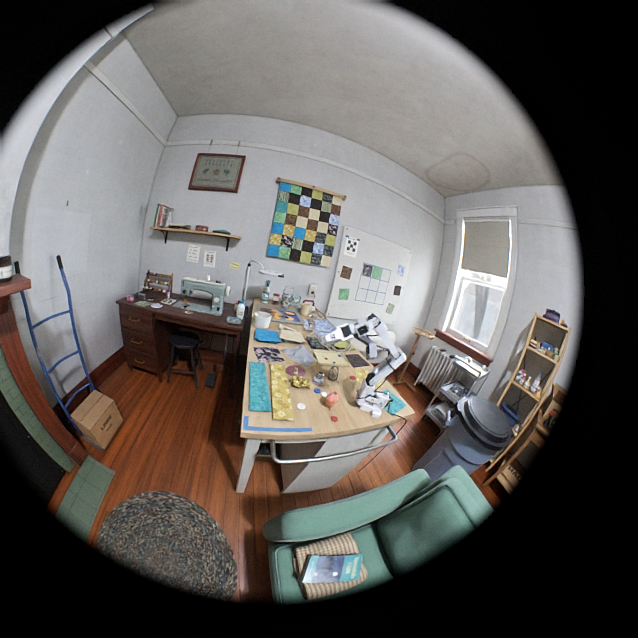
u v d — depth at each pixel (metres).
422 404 1.370
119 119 0.570
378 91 0.610
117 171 0.870
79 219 0.673
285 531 0.183
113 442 0.573
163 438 0.811
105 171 0.744
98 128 0.448
